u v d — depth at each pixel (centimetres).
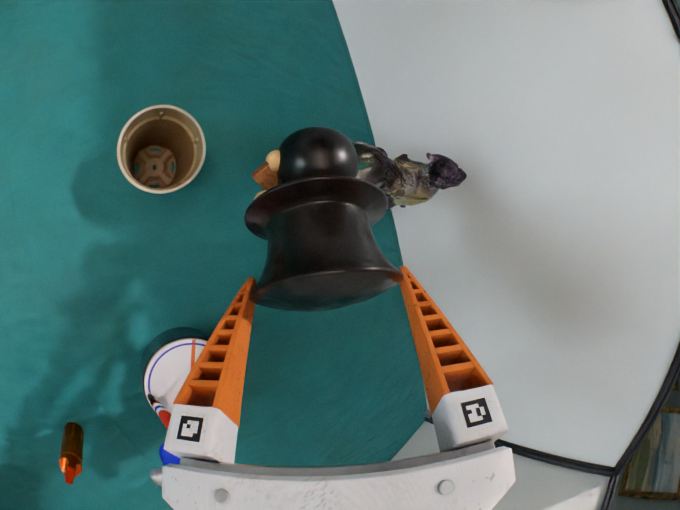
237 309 15.8
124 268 27.6
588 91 24.5
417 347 14.5
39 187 19.2
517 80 31.5
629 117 21.5
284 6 38.4
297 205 15.3
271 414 42.0
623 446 31.7
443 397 10.4
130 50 23.9
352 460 56.0
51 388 19.8
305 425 46.7
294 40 40.8
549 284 40.1
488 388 10.2
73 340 22.8
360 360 55.5
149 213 29.4
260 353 40.7
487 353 54.6
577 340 38.3
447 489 6.9
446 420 9.9
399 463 9.0
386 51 44.1
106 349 25.8
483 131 39.2
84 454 21.2
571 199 32.9
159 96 28.2
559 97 28.2
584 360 37.9
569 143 30.0
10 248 16.9
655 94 16.7
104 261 25.9
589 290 34.7
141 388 28.5
